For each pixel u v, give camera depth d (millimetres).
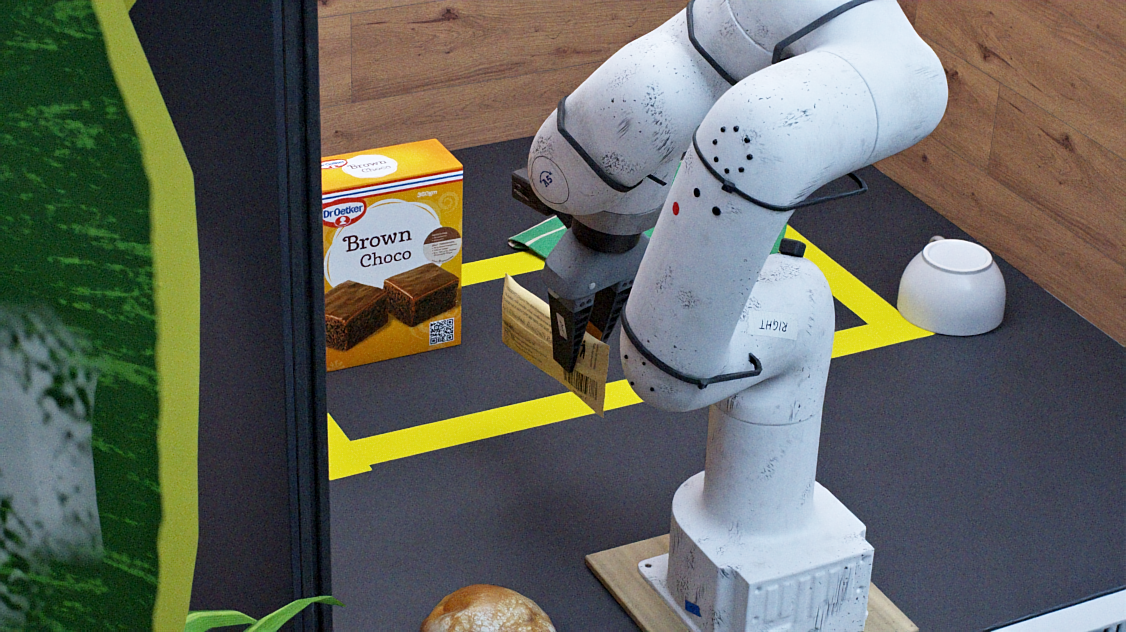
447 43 2271
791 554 1566
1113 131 1964
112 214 405
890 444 1852
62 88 391
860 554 1571
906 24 1383
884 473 1813
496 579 1668
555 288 1645
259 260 1243
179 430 427
